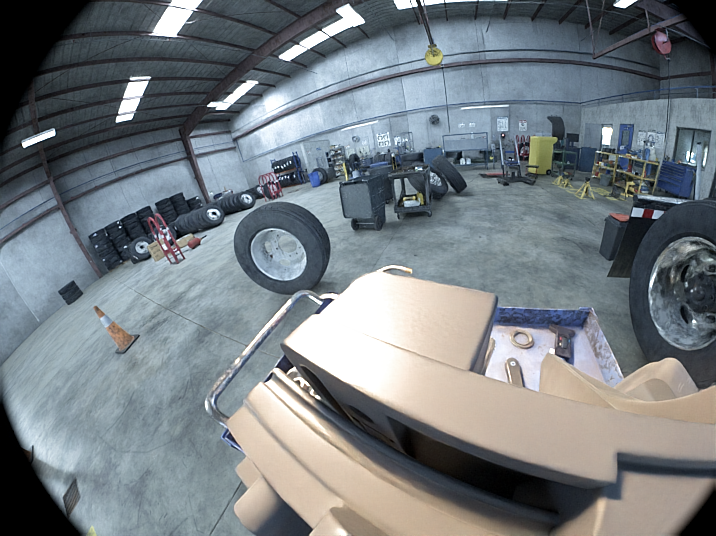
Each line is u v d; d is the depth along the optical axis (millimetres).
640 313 837
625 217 1481
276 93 11560
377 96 10365
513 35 6317
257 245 1970
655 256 742
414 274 2181
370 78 9815
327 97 11057
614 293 1343
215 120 12400
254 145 14470
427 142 11175
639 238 974
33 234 3266
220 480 740
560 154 6546
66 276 5154
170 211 10294
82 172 5319
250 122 13014
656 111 2933
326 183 11365
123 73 3357
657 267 740
